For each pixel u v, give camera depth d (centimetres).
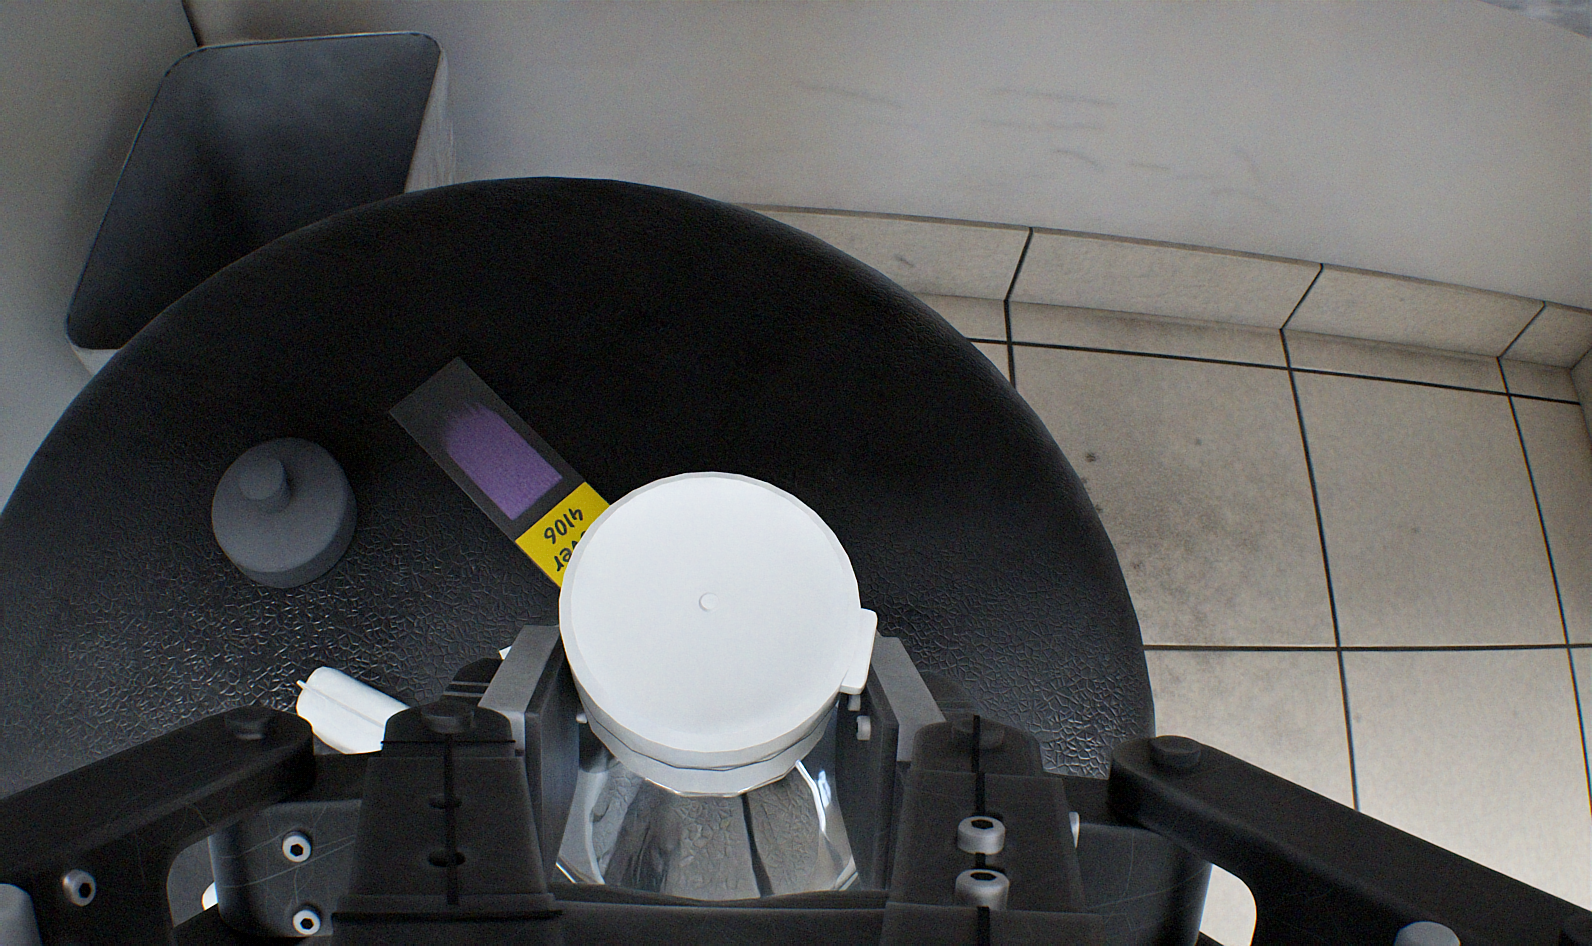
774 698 12.5
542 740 11.7
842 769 14.8
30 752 27.0
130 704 27.8
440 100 73.4
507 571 30.6
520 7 82.2
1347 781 92.3
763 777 13.9
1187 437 107.2
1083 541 32.8
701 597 12.9
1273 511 104.2
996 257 106.7
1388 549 103.1
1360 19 77.8
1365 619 99.6
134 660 28.4
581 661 12.5
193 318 34.1
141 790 8.3
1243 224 101.2
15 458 62.5
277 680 28.7
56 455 31.6
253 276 35.0
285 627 29.3
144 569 29.6
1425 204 95.8
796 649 12.7
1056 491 33.4
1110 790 10.6
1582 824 90.6
